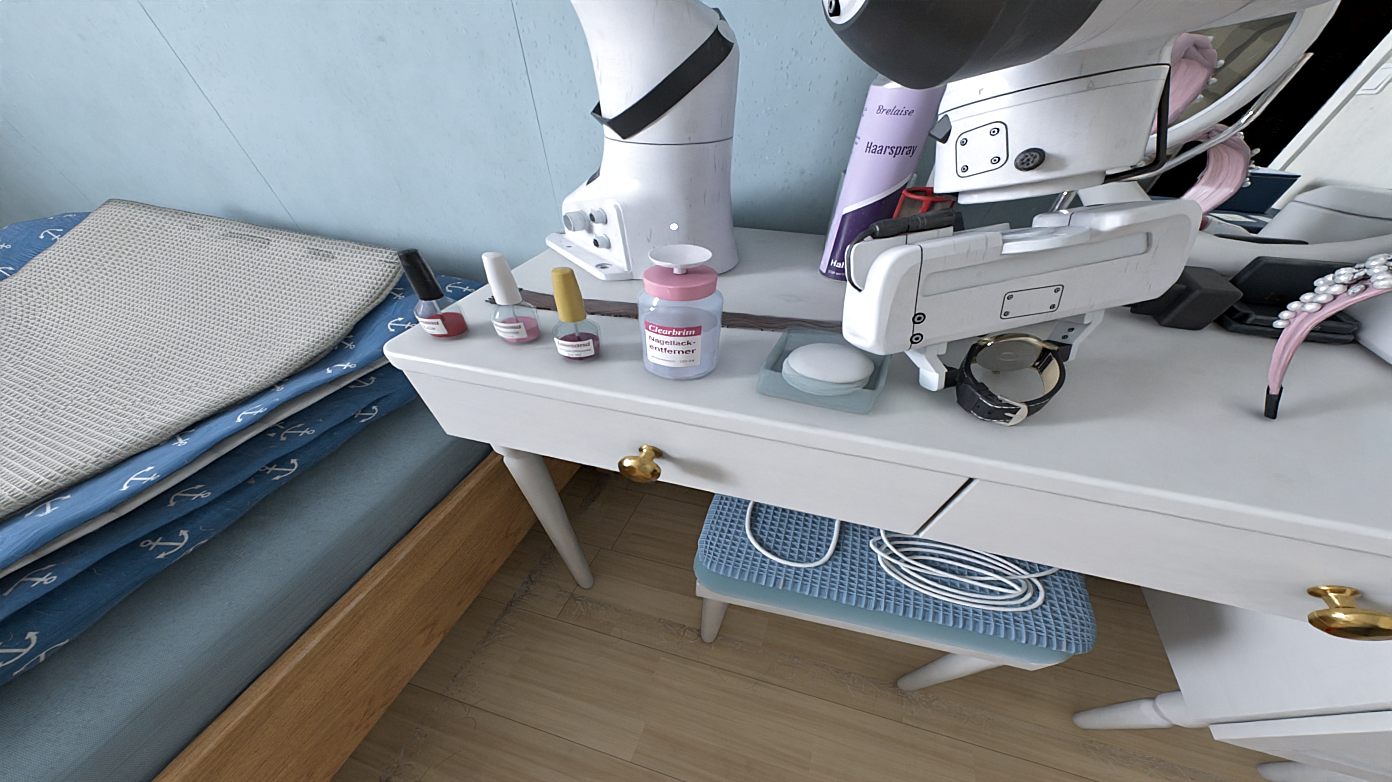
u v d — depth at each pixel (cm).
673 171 39.9
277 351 60.4
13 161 94.1
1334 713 45.0
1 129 87.6
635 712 76.9
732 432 32.5
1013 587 49.1
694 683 80.4
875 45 15.0
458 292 68.9
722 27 33.8
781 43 46.1
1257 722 50.7
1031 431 29.7
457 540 64.1
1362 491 26.0
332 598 50.8
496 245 76.5
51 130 84.1
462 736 74.2
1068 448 28.5
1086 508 29.1
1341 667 44.4
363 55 58.2
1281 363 27.7
